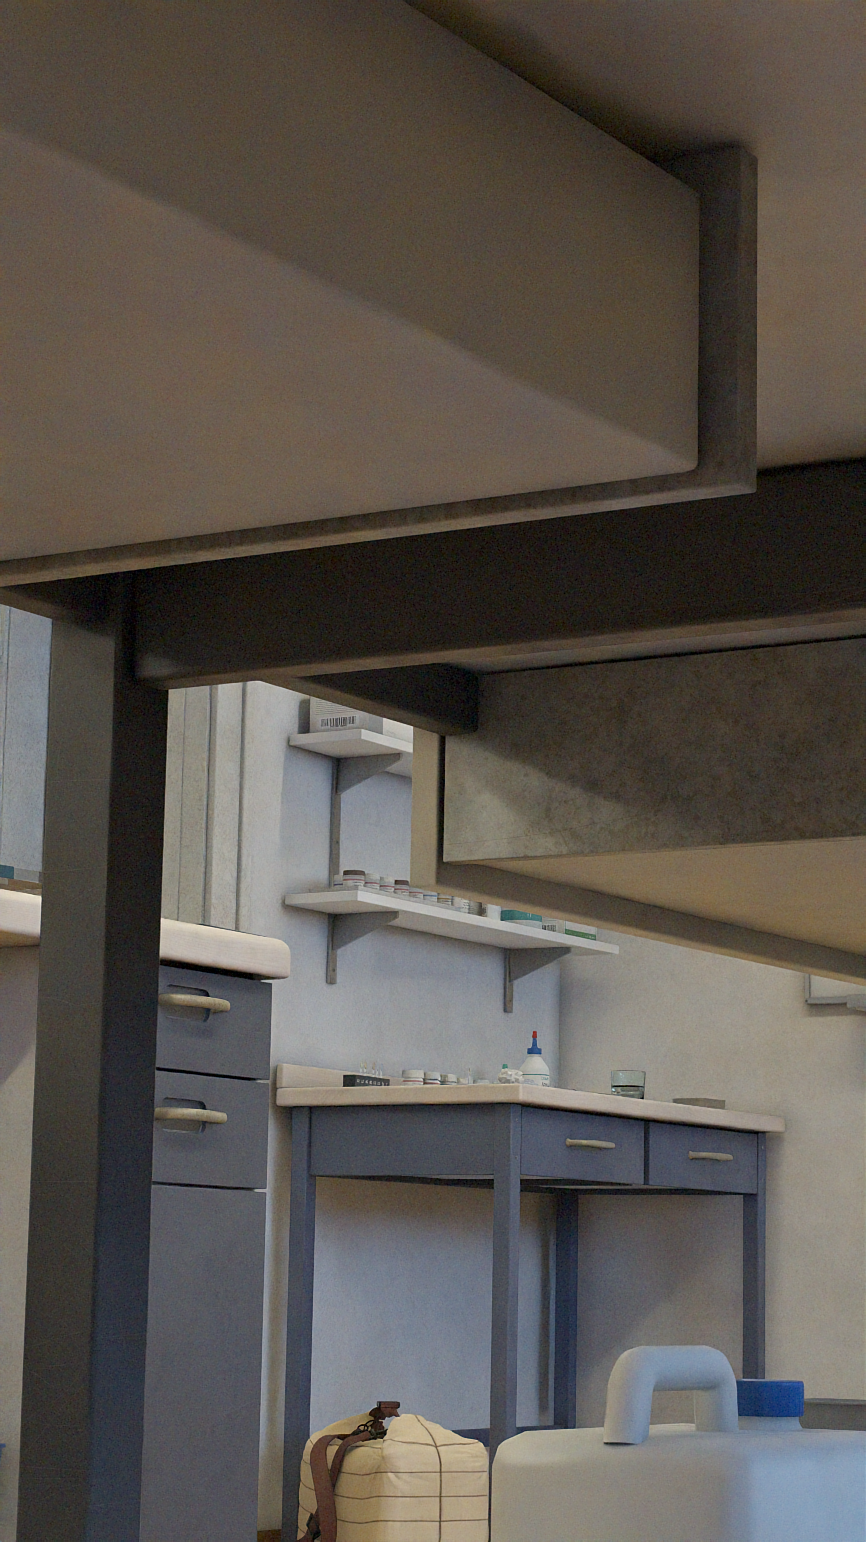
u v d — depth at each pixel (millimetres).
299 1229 5834
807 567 1269
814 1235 6448
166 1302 3979
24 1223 3903
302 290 752
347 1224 6088
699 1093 6630
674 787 1648
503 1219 5614
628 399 874
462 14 838
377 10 777
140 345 799
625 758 1665
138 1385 1410
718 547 1291
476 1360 6451
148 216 702
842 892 1839
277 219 733
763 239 1011
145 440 888
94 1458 1381
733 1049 6604
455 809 1716
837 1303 6401
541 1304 6685
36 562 1038
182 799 5814
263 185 729
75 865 1430
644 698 1665
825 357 1136
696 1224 6590
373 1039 6209
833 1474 1494
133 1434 1405
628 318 878
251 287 751
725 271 919
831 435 1238
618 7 831
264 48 734
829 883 1800
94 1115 1404
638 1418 1466
